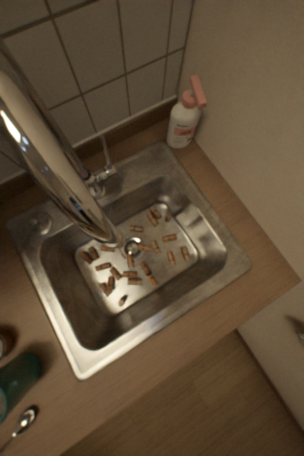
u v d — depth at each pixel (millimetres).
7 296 378
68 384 345
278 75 233
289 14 195
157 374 351
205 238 469
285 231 362
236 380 1128
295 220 327
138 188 438
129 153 455
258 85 261
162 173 441
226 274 391
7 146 74
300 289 414
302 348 547
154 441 1056
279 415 1091
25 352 356
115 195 427
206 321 372
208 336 366
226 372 1137
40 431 329
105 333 423
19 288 382
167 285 522
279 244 396
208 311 376
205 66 323
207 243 474
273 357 818
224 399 1106
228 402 1102
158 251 550
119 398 341
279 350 713
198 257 563
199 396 1107
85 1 214
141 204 547
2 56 71
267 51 230
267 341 778
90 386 345
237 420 1083
